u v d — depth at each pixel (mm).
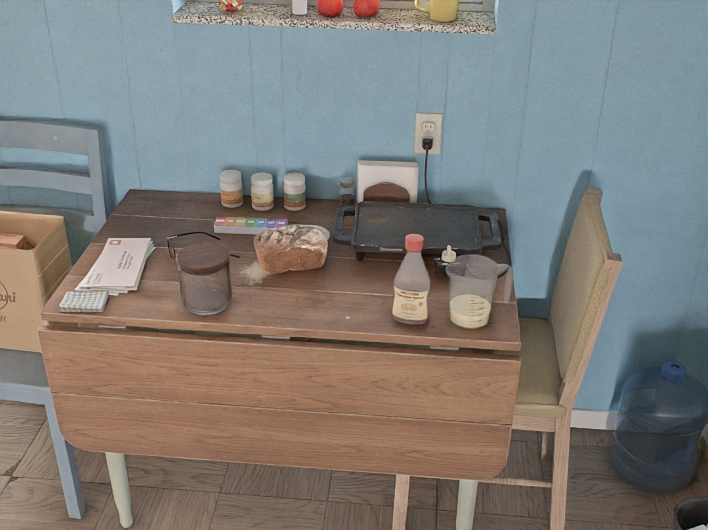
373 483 2506
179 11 2193
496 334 1852
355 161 2341
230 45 2211
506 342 1830
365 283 2021
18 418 2730
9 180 2401
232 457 2033
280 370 1889
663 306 2480
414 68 2196
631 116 2206
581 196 2331
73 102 2331
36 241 2310
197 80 2267
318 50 2196
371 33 2161
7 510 2404
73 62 2274
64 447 2255
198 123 2328
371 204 2256
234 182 2304
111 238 2169
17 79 2313
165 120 2333
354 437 1966
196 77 2263
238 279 2030
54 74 2296
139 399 1970
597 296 1919
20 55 2278
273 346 1857
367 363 1857
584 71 2159
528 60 2158
